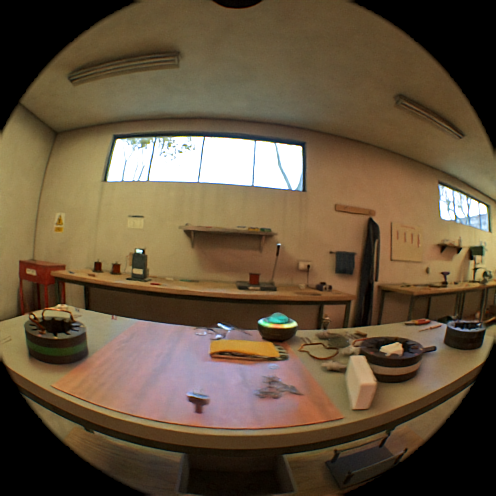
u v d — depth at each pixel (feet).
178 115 8.831
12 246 6.568
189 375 1.675
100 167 8.703
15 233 6.745
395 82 5.010
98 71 4.880
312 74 5.810
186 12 3.426
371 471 1.783
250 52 5.124
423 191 9.869
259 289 7.355
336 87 6.219
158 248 8.779
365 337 2.718
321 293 7.215
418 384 1.288
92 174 8.661
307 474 2.100
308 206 9.283
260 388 1.464
